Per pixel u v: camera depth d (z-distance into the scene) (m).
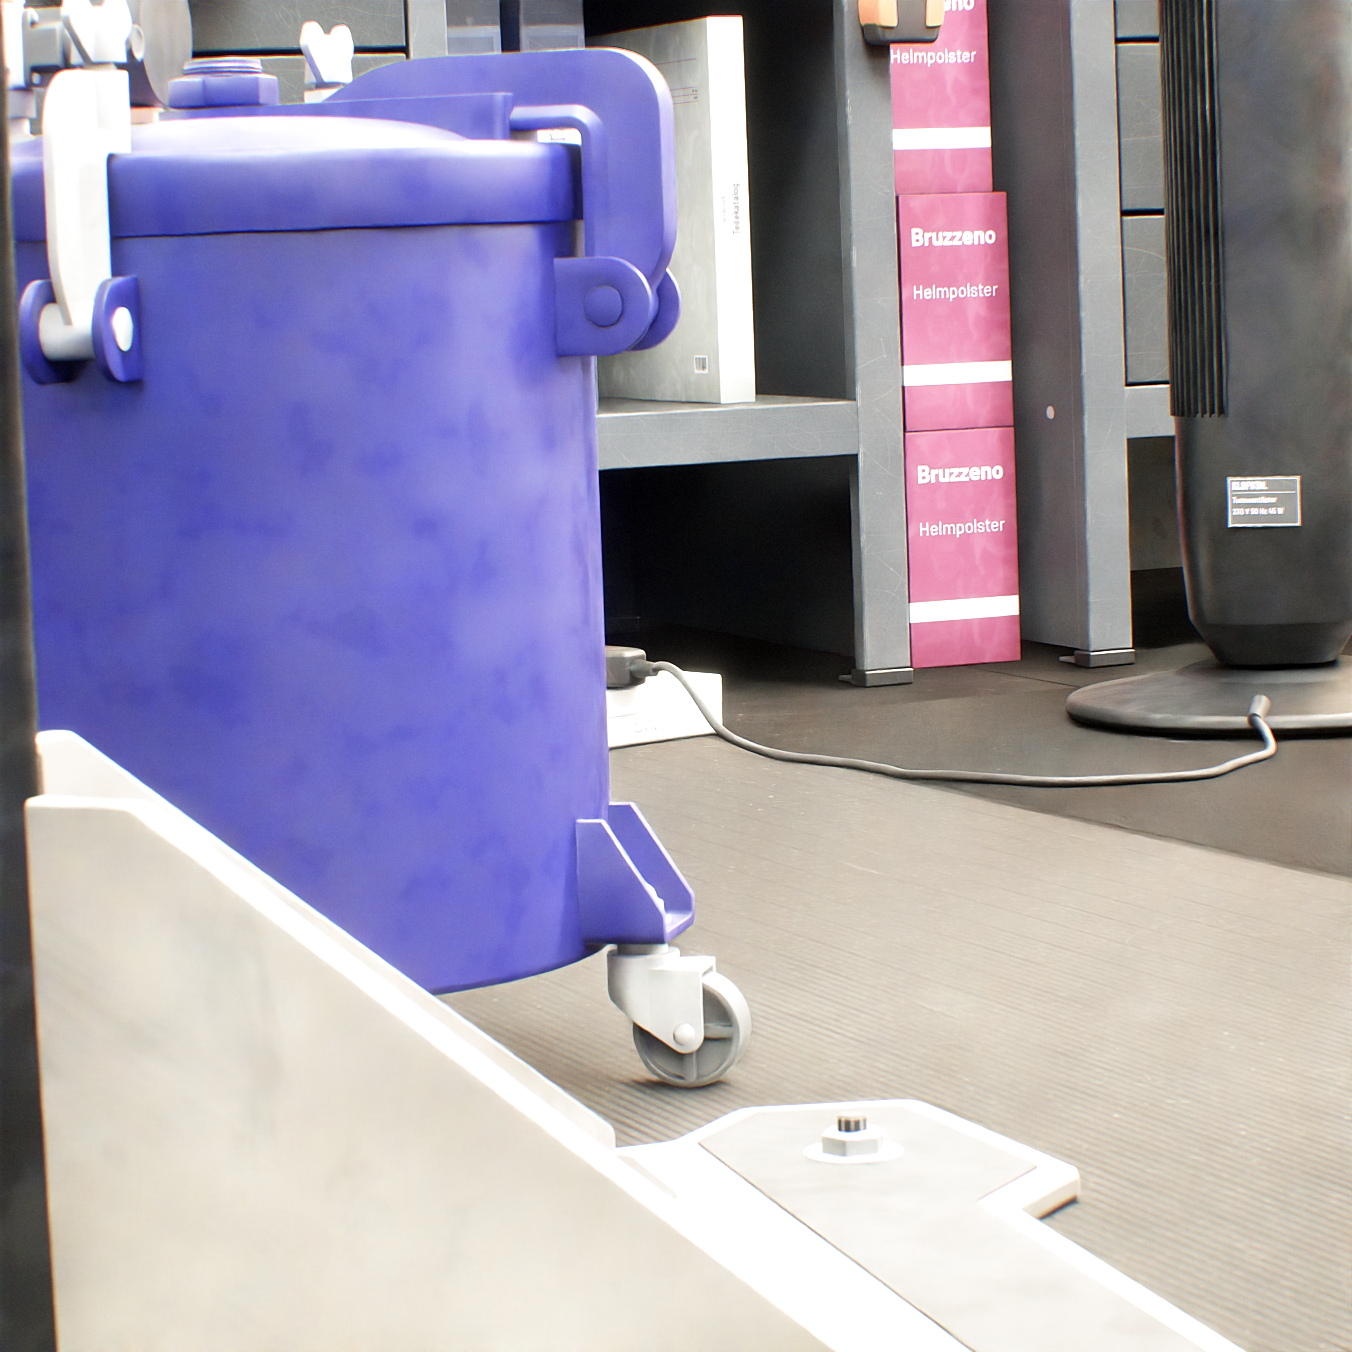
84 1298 1.000
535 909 1.589
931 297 3.203
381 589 1.531
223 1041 0.969
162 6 1.711
